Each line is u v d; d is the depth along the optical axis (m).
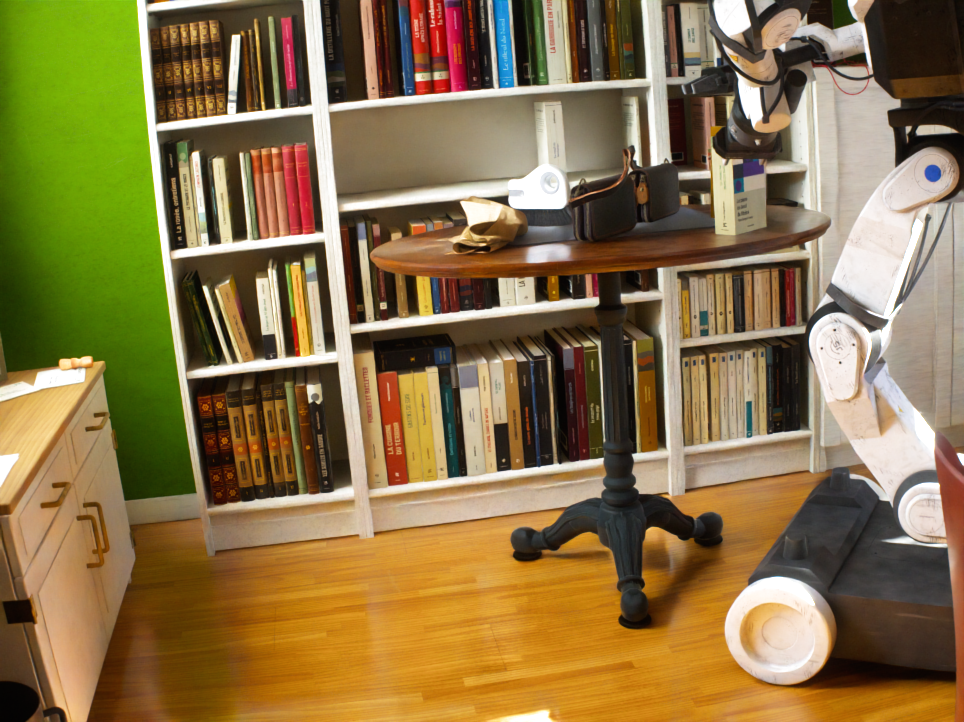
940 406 2.955
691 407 2.877
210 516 2.713
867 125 2.750
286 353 2.710
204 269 2.826
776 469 2.951
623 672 2.054
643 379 2.829
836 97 2.720
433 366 2.751
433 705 1.989
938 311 2.891
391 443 2.751
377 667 2.138
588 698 1.975
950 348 2.922
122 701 2.033
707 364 2.881
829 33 2.272
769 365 2.882
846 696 1.884
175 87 2.489
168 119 2.509
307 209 2.599
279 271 2.861
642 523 2.414
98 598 2.124
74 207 2.741
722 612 2.248
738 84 1.843
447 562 2.600
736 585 2.361
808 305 2.869
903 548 2.065
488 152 2.888
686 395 2.859
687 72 2.679
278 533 2.752
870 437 2.001
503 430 2.798
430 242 2.311
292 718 1.965
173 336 2.582
